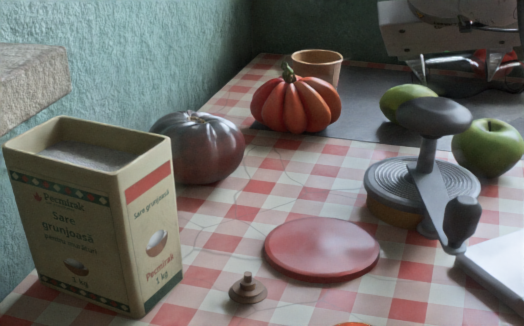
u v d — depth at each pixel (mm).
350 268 472
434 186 520
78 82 543
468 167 601
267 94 686
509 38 637
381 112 760
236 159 584
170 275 449
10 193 475
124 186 370
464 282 466
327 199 579
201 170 566
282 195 586
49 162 378
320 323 428
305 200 578
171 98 743
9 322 424
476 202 418
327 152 665
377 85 844
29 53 216
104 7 560
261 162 645
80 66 541
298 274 469
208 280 472
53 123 432
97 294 432
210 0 803
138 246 400
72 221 398
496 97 808
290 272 472
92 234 396
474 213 415
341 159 651
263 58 949
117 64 604
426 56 940
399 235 525
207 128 570
